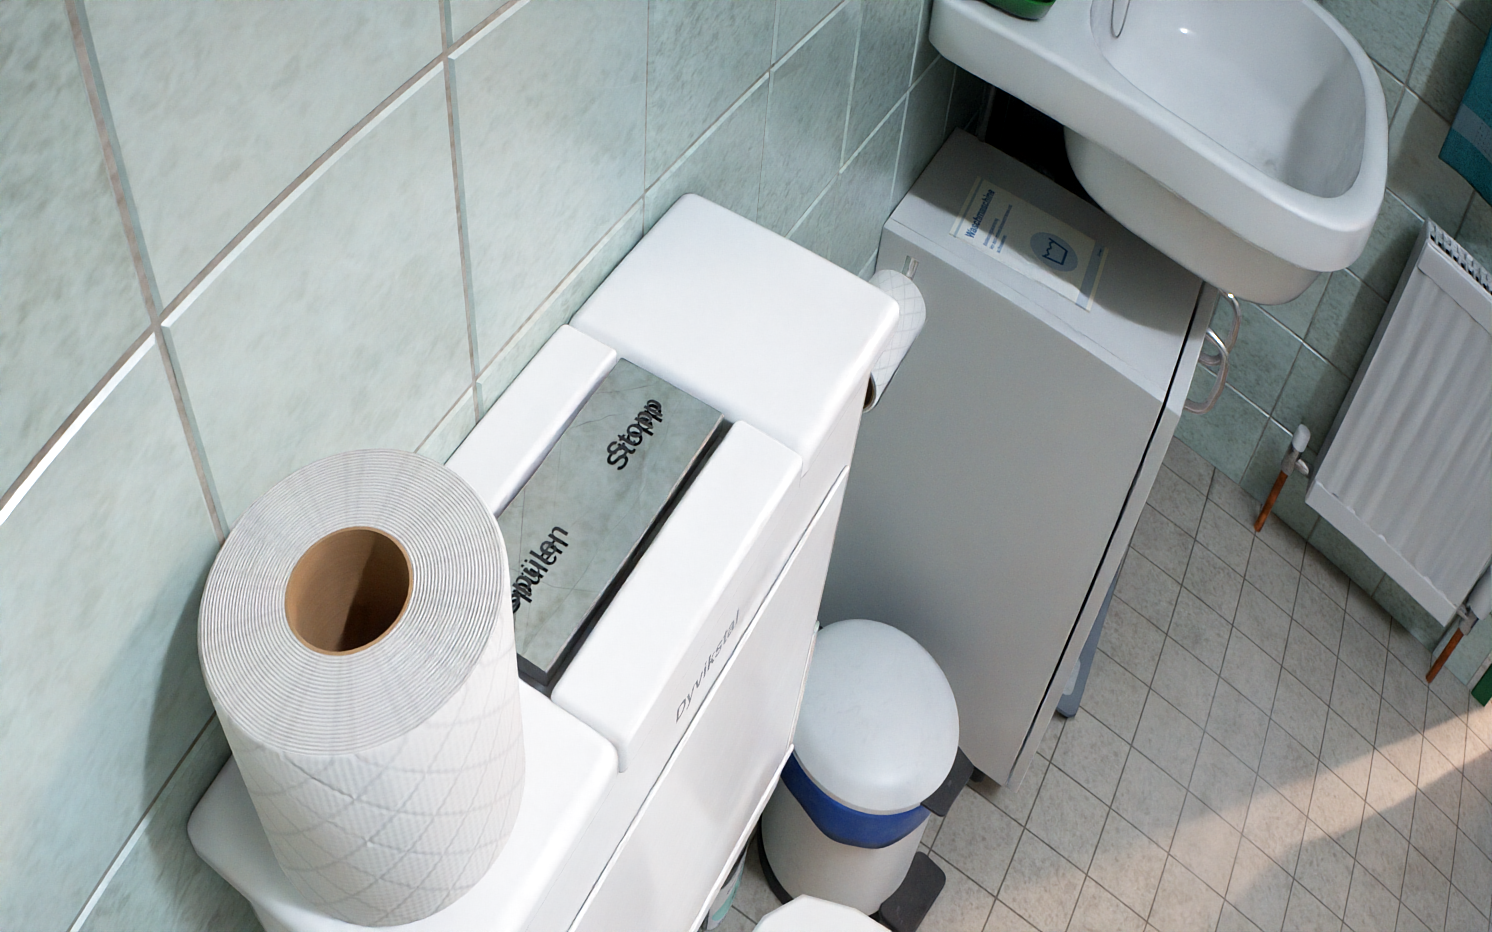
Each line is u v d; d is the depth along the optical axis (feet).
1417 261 3.666
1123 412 3.068
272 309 1.198
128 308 1.000
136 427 1.093
